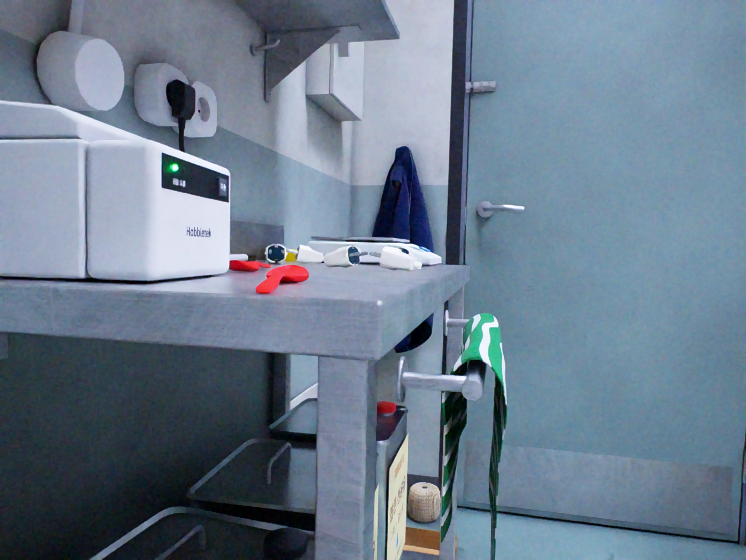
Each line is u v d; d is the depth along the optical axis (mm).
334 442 329
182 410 917
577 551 1597
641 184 1669
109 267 389
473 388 348
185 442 929
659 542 1657
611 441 1725
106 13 708
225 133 1023
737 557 1581
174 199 412
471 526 1731
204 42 940
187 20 887
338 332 315
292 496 739
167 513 679
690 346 1659
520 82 1738
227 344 332
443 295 644
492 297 1791
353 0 1012
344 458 328
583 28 1687
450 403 420
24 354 605
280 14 1081
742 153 1601
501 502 1815
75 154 388
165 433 871
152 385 834
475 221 1792
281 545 582
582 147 1704
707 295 1641
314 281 473
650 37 1644
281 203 1295
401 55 1823
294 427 1023
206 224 469
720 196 1620
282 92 1275
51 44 598
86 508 706
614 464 1725
